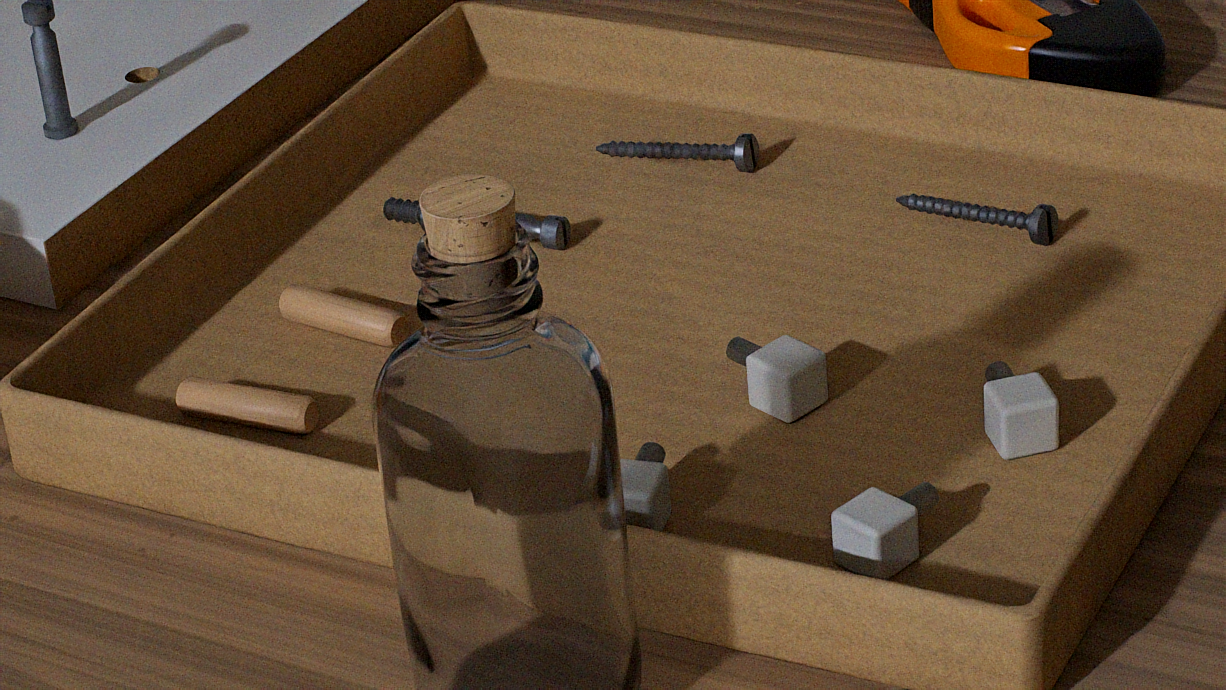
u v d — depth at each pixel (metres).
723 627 0.526
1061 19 0.702
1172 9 0.739
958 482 0.561
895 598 0.504
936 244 0.639
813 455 0.573
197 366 0.622
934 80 0.673
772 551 0.547
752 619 0.522
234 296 0.646
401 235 0.664
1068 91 0.658
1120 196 0.651
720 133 0.693
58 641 0.548
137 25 0.741
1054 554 0.538
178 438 0.567
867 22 0.747
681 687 0.521
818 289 0.627
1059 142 0.665
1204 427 0.571
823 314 0.618
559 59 0.719
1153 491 0.545
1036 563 0.536
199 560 0.567
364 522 0.555
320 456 0.555
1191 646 0.517
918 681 0.511
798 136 0.688
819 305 0.622
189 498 0.575
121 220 0.670
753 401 0.588
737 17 0.756
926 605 0.501
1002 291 0.620
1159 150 0.654
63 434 0.583
